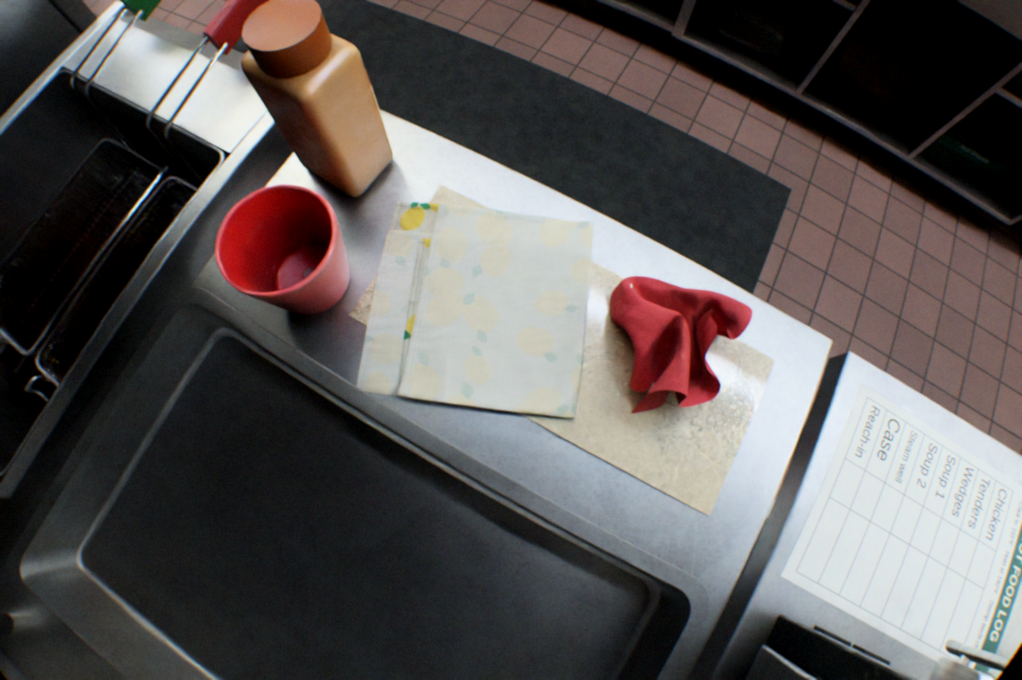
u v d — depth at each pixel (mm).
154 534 404
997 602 388
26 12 536
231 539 405
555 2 1763
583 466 432
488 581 401
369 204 503
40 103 542
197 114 515
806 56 1552
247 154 499
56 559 369
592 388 449
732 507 421
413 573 402
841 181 1562
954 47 1386
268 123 510
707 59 1647
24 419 529
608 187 1521
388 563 404
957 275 1470
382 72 1648
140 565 395
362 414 437
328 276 400
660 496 425
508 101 1612
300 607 391
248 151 500
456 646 385
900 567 402
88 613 348
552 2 1770
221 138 505
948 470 427
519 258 479
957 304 1439
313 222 446
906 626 385
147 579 392
